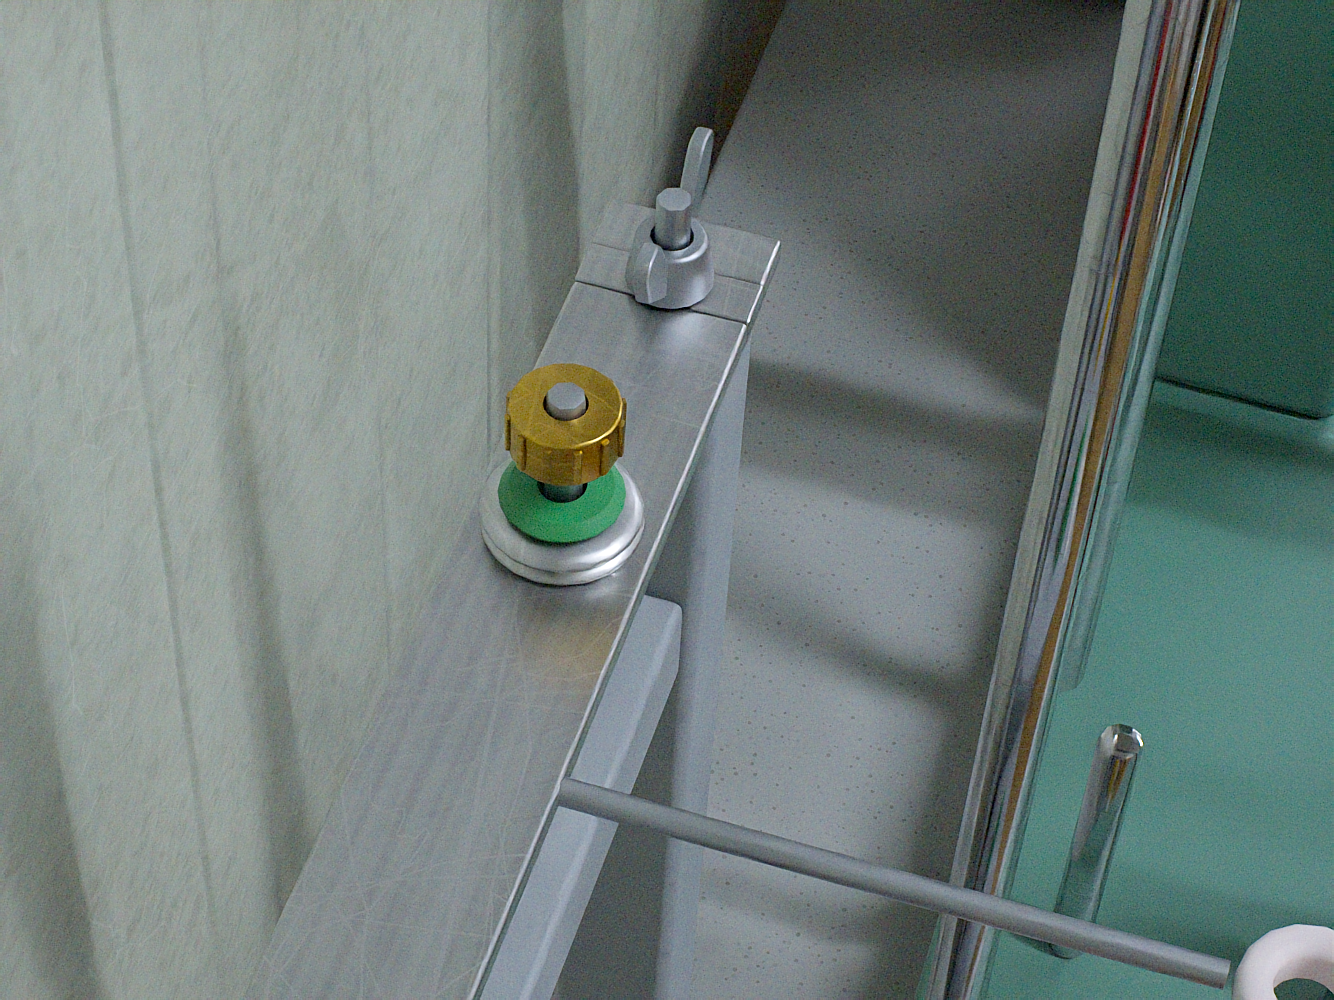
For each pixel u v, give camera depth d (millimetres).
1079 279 619
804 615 1075
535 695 457
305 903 432
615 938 642
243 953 911
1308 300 1038
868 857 1010
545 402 458
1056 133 1239
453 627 464
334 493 881
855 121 1238
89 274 649
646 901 628
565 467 454
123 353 682
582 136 1077
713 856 1008
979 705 1052
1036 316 1172
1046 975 931
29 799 695
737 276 514
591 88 1069
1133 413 899
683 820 444
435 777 446
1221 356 1069
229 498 785
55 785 710
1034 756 736
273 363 792
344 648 936
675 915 633
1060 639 702
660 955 642
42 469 653
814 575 1086
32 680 678
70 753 715
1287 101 979
